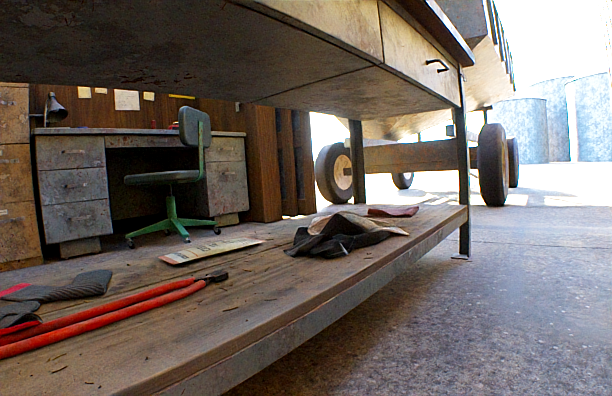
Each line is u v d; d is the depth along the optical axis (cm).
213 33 42.6
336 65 61.6
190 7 34.6
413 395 47.6
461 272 104.0
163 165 269.4
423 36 81.6
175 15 35.9
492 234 152.3
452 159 268.2
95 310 37.4
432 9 71.7
